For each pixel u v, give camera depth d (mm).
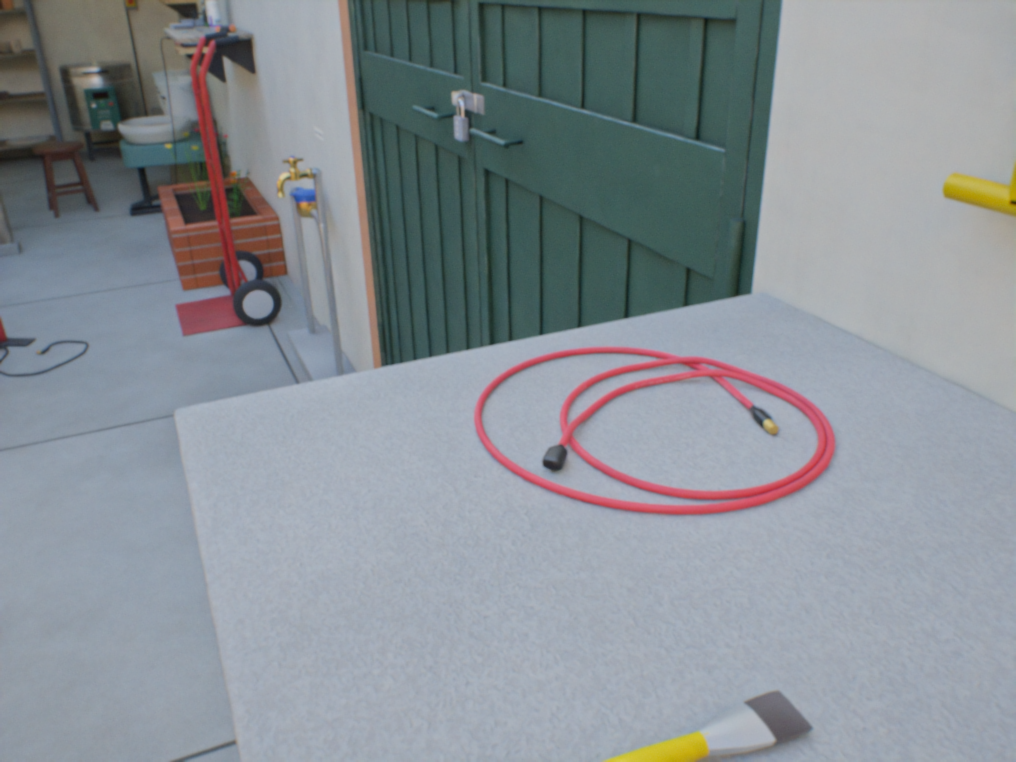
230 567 510
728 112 977
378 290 2635
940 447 615
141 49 7274
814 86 792
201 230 3944
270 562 514
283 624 464
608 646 444
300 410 690
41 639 1923
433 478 594
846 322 815
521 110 1454
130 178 6309
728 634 450
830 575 490
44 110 7157
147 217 5273
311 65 2772
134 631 1943
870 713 399
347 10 2331
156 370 3227
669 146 1077
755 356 764
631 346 790
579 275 1397
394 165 2265
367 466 610
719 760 378
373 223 2542
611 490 576
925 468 590
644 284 1222
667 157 1086
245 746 392
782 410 671
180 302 3888
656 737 391
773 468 595
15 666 1848
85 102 6711
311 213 2836
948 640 441
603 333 819
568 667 431
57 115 7172
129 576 2122
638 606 471
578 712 405
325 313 3431
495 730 397
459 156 1802
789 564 500
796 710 395
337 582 496
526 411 680
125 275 4260
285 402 704
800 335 804
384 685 423
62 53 7047
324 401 704
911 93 696
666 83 1076
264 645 450
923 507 548
